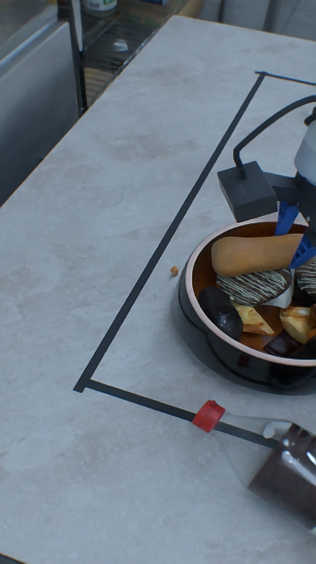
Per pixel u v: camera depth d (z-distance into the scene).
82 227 0.926
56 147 1.070
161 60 1.317
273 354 0.751
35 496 0.632
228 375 0.688
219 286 0.736
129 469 0.658
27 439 0.676
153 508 0.629
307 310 0.770
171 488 0.645
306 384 0.661
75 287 0.839
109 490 0.640
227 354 0.660
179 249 0.903
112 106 1.175
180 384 0.737
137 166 1.043
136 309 0.817
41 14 1.060
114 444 0.677
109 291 0.837
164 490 0.643
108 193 0.987
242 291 0.717
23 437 0.678
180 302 0.717
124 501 0.633
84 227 0.927
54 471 0.652
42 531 0.607
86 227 0.927
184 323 0.710
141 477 0.652
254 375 0.661
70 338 0.777
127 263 0.877
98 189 0.993
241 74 1.290
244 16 2.488
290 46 1.396
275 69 1.314
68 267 0.866
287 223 0.679
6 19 1.034
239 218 0.568
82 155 1.057
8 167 1.083
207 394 0.729
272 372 0.647
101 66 1.873
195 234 0.928
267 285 0.709
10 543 0.598
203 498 0.639
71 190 0.988
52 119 1.192
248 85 1.259
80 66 1.259
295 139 1.126
